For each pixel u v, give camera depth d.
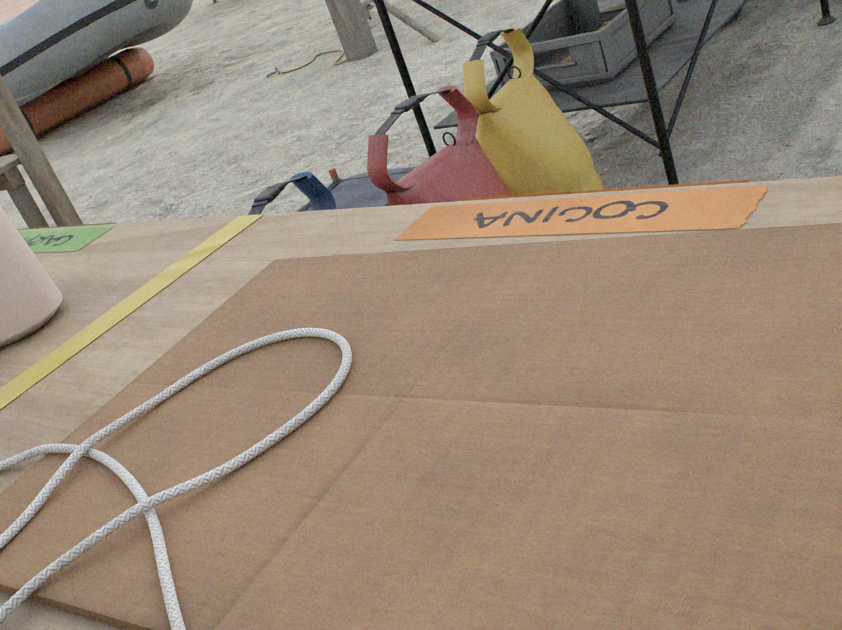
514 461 0.264
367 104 3.848
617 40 2.102
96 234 0.650
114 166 4.534
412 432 0.294
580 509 0.237
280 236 0.513
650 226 0.369
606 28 2.047
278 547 0.267
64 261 0.620
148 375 0.402
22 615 0.289
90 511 0.320
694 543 0.215
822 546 0.201
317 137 3.663
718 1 2.373
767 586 0.197
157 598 0.266
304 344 0.376
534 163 1.673
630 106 2.720
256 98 4.782
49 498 0.338
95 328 0.486
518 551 0.232
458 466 0.271
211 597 0.258
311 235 0.497
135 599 0.269
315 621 0.235
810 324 0.271
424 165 1.498
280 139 3.844
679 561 0.211
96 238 0.642
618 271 0.338
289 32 6.417
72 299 0.544
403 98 3.727
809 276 0.293
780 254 0.310
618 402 0.271
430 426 0.293
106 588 0.278
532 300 0.342
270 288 0.440
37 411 0.421
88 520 0.316
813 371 0.253
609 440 0.257
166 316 0.468
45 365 0.465
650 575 0.211
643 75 1.872
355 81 4.314
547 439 0.267
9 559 0.311
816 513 0.210
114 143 5.066
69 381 0.438
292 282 0.437
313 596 0.244
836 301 0.277
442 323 0.350
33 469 0.363
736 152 2.189
